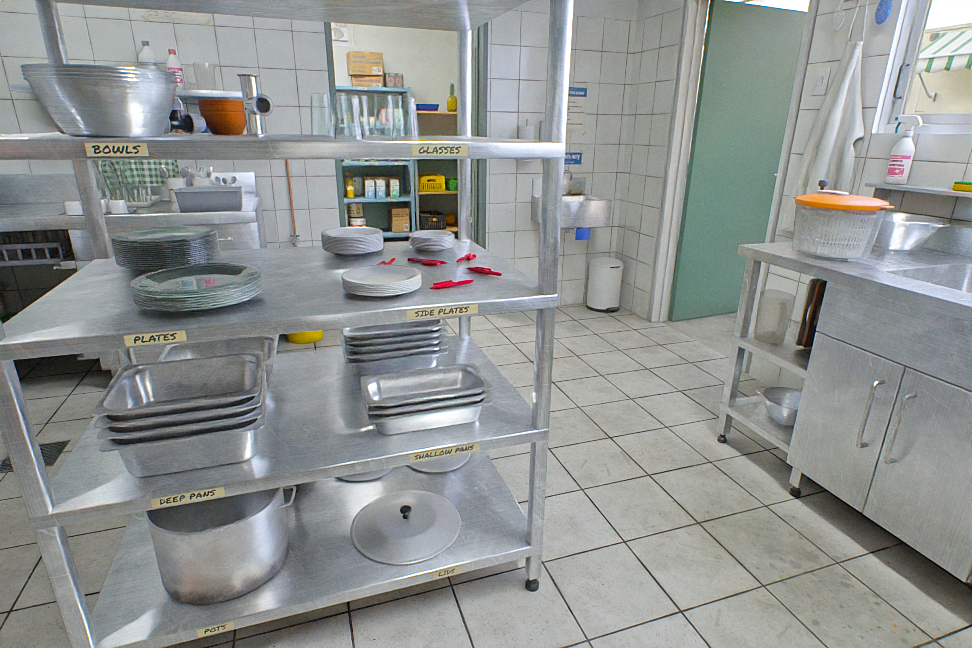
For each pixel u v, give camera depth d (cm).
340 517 169.2
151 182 309.7
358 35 598.7
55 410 263.9
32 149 92.0
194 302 112.6
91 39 286.9
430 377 154.8
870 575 172.8
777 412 219.8
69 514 113.3
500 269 157.0
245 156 102.6
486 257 171.3
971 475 148.5
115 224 257.4
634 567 174.5
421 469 192.2
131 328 107.7
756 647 148.1
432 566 150.9
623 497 207.7
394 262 163.2
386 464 134.0
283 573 147.8
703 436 250.1
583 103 384.9
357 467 131.6
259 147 102.9
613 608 159.5
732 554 180.5
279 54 316.4
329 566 150.4
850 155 237.4
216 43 305.0
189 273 131.3
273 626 152.1
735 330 229.0
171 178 313.6
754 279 219.2
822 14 249.4
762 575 172.2
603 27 372.4
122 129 102.6
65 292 129.7
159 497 118.3
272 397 161.1
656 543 184.8
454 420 146.0
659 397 286.0
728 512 200.4
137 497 117.2
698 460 231.8
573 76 376.6
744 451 238.8
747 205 391.6
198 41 302.0
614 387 296.3
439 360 188.4
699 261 389.7
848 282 175.2
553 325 136.8
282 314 116.9
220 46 306.0
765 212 401.0
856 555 180.9
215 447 125.5
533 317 404.3
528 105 372.9
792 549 183.1
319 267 156.1
